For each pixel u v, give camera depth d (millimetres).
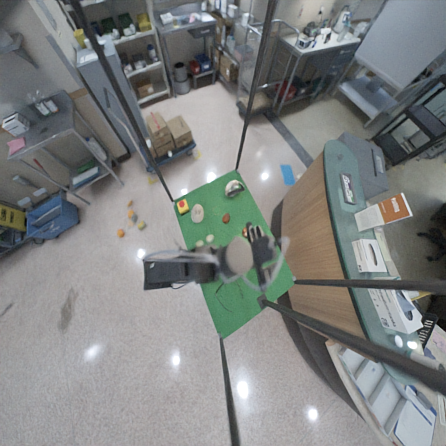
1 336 1291
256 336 1391
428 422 612
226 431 1129
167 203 1869
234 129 2363
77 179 1591
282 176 2055
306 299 975
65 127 1109
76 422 1104
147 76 2488
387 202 525
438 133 1586
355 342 219
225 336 675
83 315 1402
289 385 1247
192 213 849
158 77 2600
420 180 2150
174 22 1829
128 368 1267
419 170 2230
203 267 269
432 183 2139
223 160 2122
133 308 1449
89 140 1508
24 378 1186
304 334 1078
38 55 941
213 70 2605
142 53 2194
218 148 2203
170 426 1131
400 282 290
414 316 450
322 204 837
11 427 1060
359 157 1047
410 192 2052
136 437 1094
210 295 738
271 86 2516
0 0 60
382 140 2169
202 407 1186
